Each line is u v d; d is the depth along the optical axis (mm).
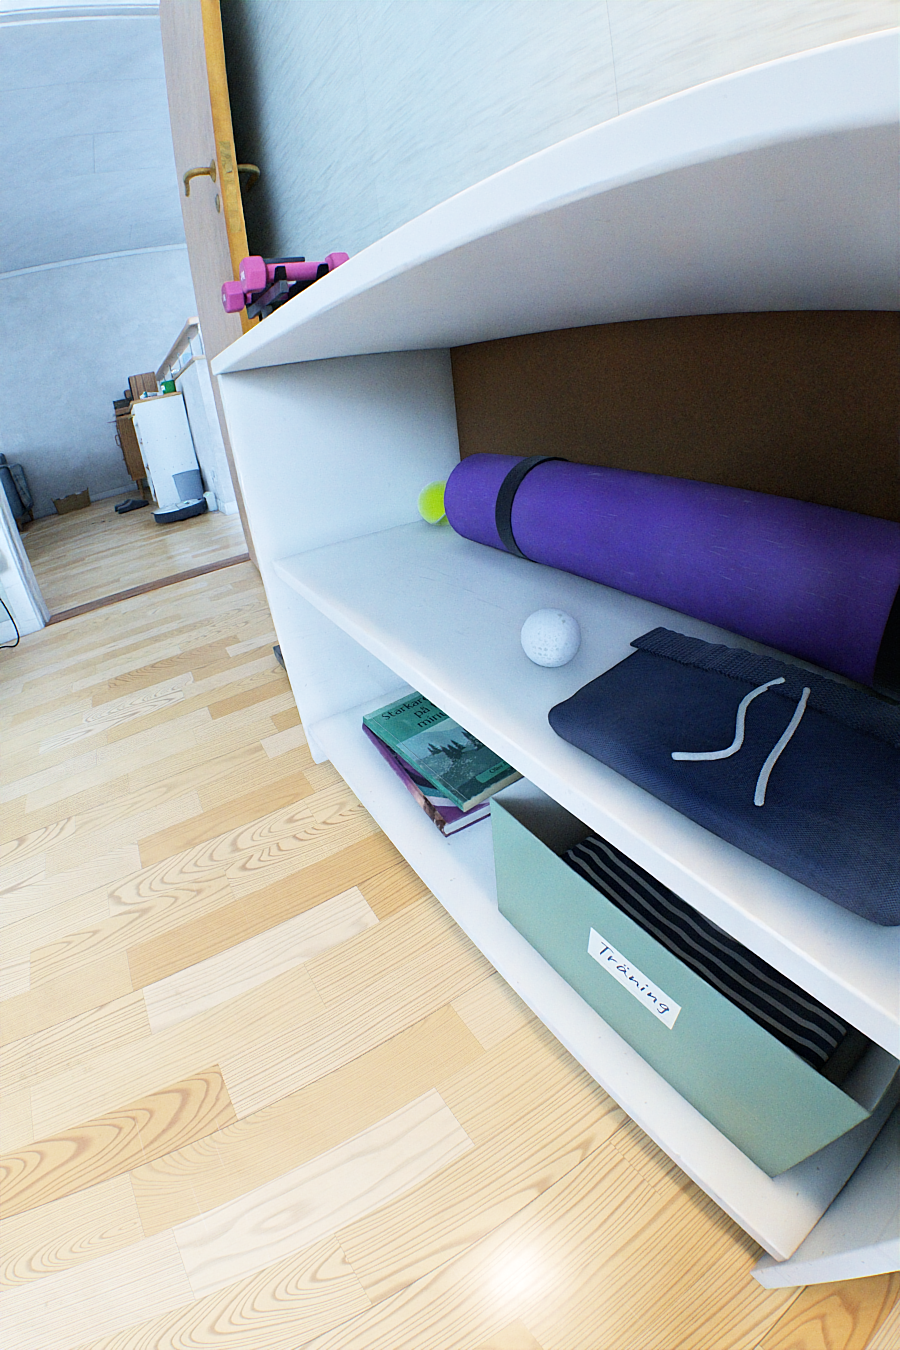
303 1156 361
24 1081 395
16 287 3719
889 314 283
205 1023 477
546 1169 342
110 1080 411
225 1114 392
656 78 336
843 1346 174
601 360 519
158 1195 319
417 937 567
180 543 2432
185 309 4714
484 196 151
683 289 281
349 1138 376
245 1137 374
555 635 356
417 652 423
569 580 527
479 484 570
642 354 475
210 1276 265
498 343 637
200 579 1851
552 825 496
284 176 986
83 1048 439
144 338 4612
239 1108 398
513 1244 292
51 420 4408
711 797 224
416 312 339
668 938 391
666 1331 218
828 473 371
